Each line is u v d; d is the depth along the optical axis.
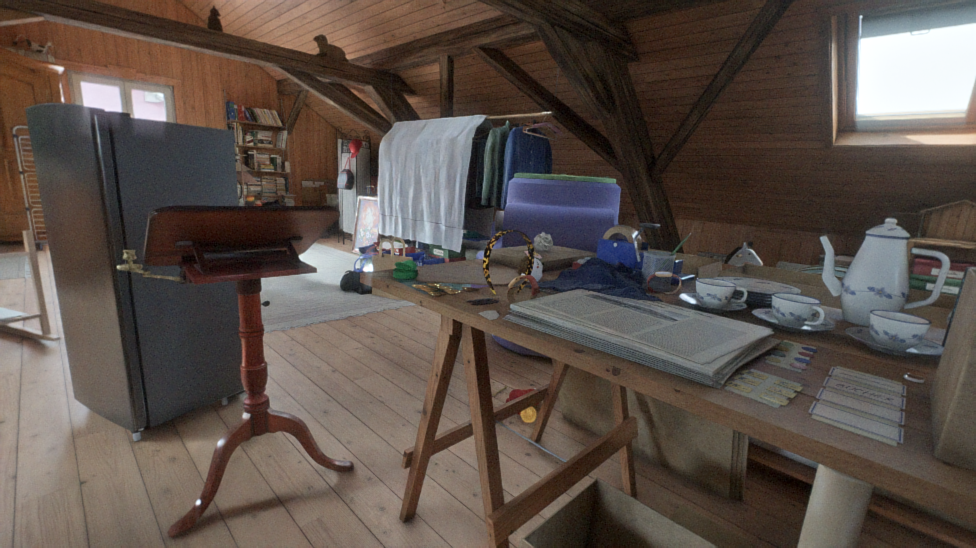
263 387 1.428
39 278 2.374
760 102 3.264
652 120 3.955
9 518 1.263
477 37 3.804
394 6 4.071
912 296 1.503
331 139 7.646
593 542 1.166
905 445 0.500
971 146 2.844
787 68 2.920
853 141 3.256
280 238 1.414
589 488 1.112
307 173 7.472
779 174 3.876
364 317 3.196
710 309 0.985
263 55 4.127
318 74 4.563
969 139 2.854
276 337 2.721
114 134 1.425
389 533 1.289
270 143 6.781
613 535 1.118
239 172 3.944
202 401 1.820
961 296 0.591
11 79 4.587
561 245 2.431
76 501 1.340
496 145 3.597
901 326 0.779
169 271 1.633
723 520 1.419
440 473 1.563
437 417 1.190
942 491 0.431
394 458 1.632
